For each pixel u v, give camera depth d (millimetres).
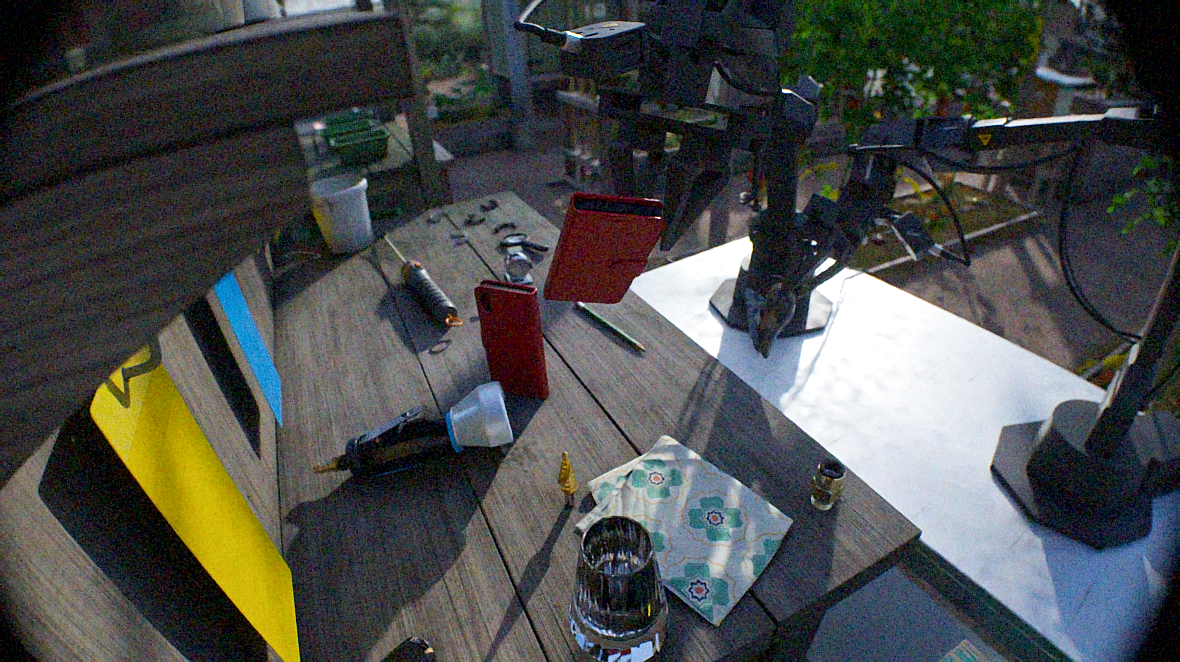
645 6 5167
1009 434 676
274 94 114
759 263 938
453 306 840
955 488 625
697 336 920
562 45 325
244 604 310
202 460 325
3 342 110
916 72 2343
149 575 265
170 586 283
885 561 487
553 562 500
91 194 106
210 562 285
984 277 2623
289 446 646
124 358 126
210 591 332
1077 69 8408
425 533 534
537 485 576
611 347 775
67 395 123
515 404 685
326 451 636
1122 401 500
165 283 123
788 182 780
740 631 435
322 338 842
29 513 183
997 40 7521
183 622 282
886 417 734
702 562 476
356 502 571
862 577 479
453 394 709
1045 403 729
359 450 572
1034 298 2439
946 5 2331
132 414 251
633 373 723
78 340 119
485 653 433
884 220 629
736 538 499
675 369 725
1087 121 453
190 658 274
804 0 6545
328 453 633
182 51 102
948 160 543
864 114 2323
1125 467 520
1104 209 3330
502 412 566
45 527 191
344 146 1240
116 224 112
